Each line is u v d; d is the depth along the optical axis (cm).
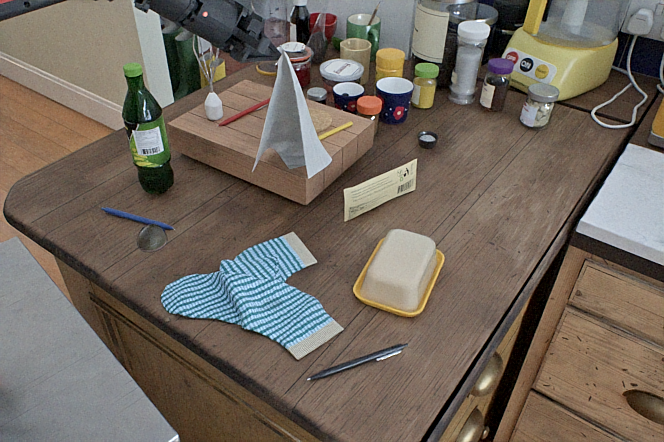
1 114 294.7
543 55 124.6
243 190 100.9
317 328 76.3
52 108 300.1
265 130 84.0
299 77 129.2
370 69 139.7
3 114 294.7
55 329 76.8
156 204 97.6
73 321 77.9
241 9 67.8
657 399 100.7
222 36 68.3
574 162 108.8
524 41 128.0
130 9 228.8
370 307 80.0
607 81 135.8
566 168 107.2
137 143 91.6
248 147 97.8
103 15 242.1
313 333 75.7
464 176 104.9
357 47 133.2
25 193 99.7
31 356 73.3
